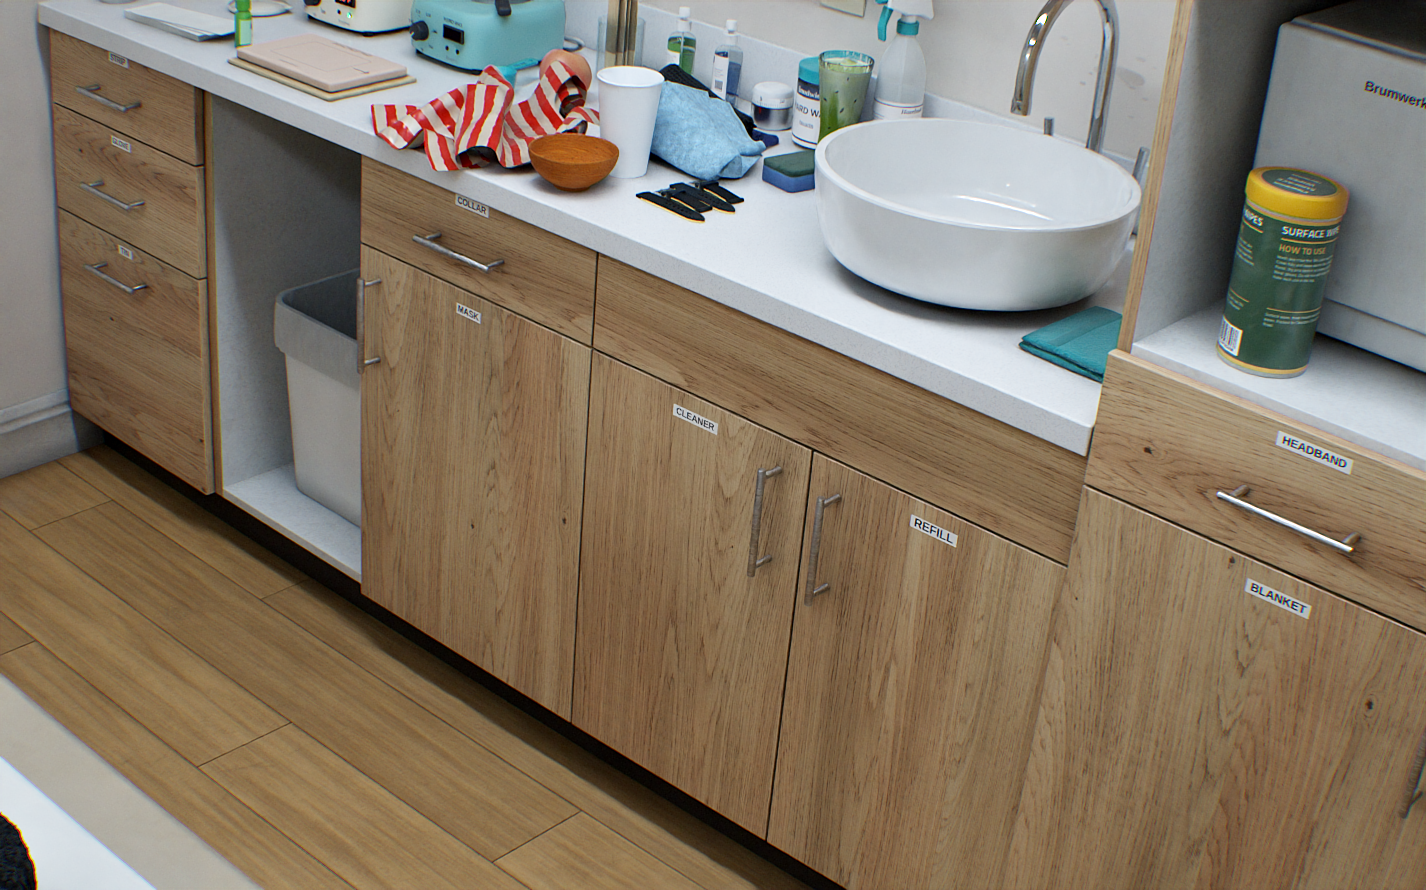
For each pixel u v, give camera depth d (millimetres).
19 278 3463
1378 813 1986
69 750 1787
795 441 2415
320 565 3335
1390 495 1872
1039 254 2231
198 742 2919
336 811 2806
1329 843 2038
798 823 2619
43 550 3363
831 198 2316
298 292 3284
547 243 2600
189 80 3008
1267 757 2060
